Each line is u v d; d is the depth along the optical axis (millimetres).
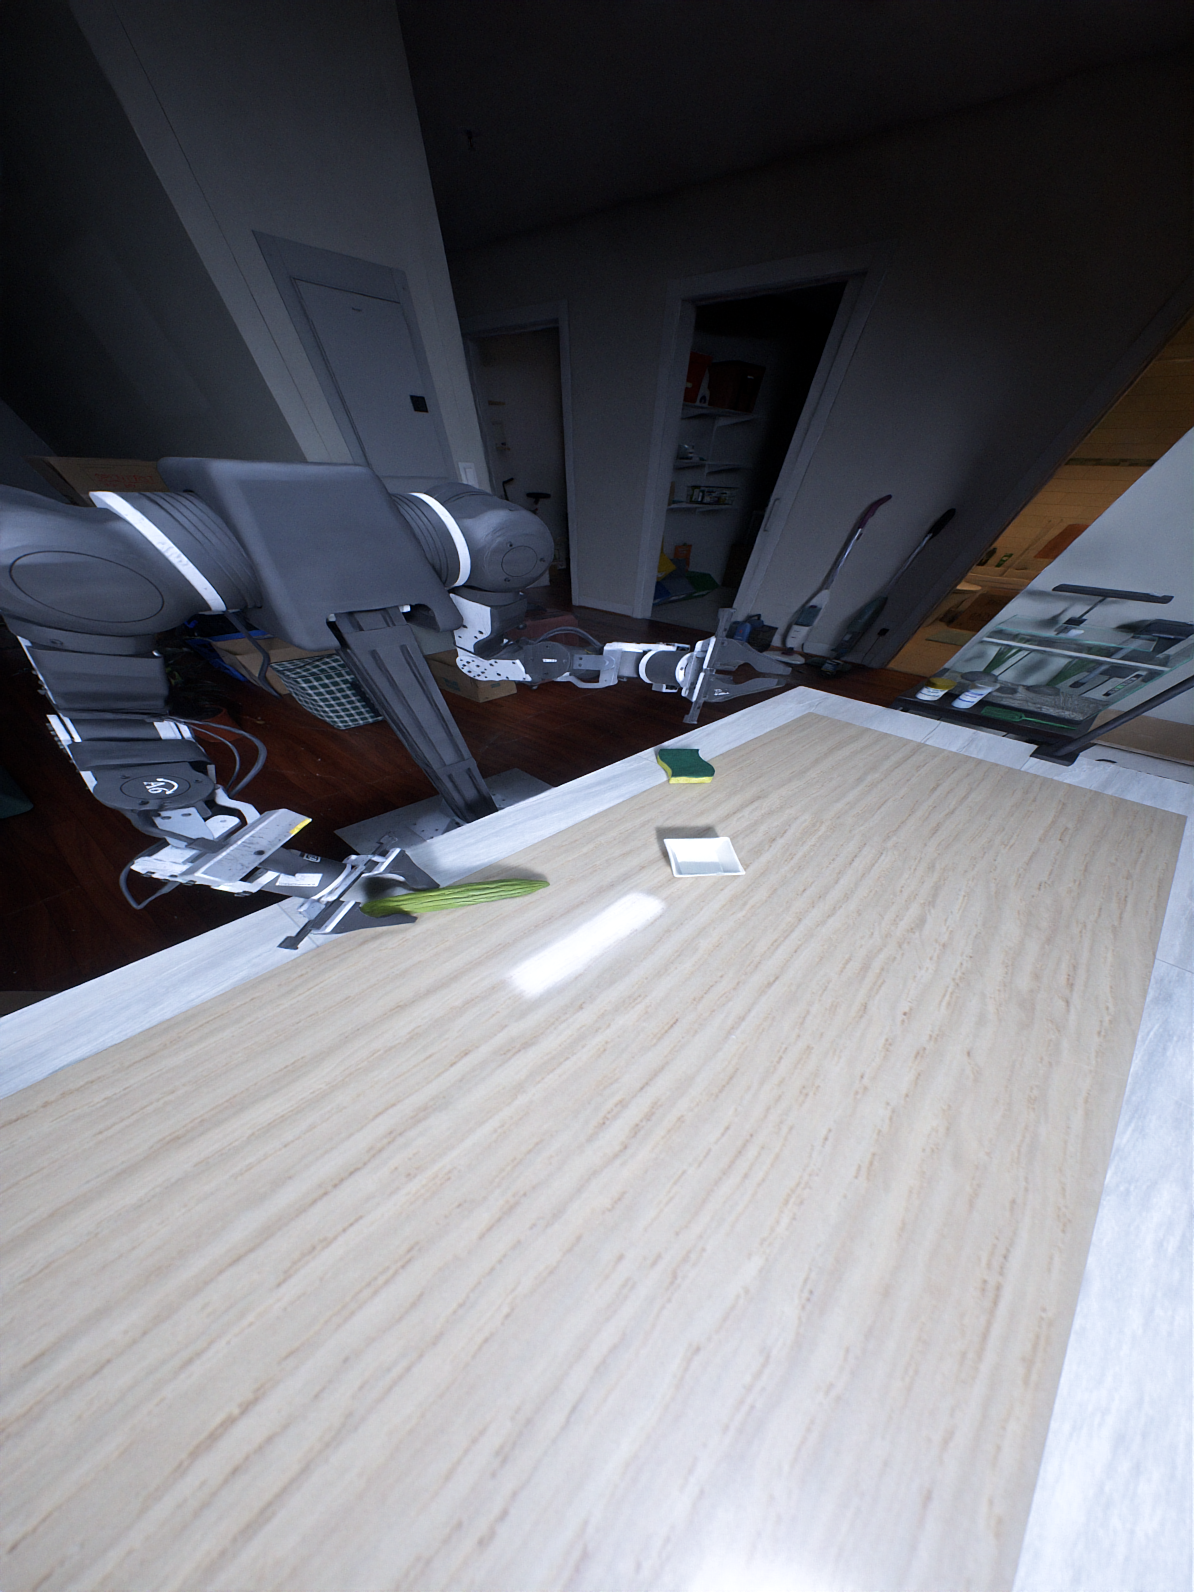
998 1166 300
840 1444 211
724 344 2701
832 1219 276
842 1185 289
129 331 1372
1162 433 2835
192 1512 193
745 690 417
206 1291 244
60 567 239
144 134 870
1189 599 896
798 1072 343
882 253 1547
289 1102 317
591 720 2075
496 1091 327
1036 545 3575
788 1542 192
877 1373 229
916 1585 185
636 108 1327
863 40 1096
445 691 2291
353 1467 203
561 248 2024
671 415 2337
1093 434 2988
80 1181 279
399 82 992
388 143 1043
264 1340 231
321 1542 188
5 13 822
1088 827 603
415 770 1692
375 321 1239
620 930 444
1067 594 994
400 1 1045
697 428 3045
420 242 1187
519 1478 202
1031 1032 374
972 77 1185
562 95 1291
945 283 1531
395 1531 191
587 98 1298
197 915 1129
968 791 664
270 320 1135
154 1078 327
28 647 282
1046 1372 230
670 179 1642
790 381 3222
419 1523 192
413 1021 366
